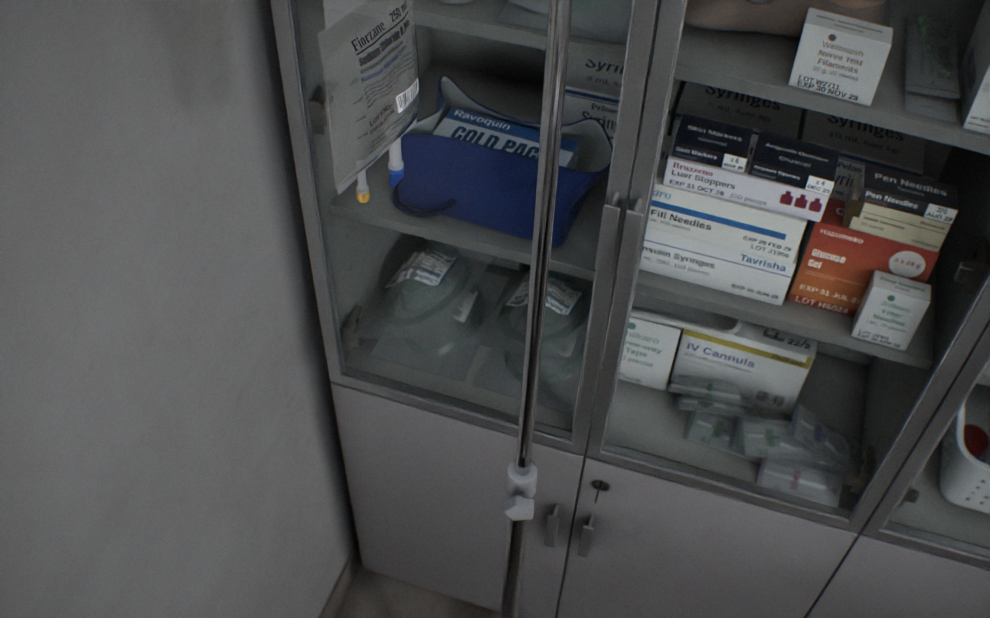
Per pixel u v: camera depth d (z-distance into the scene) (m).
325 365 1.578
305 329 1.455
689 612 1.701
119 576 1.094
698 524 1.487
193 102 0.991
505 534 1.709
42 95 0.764
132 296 0.979
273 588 1.608
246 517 1.420
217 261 1.136
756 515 1.420
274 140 1.192
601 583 1.727
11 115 0.735
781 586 1.541
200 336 1.144
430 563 1.895
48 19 0.744
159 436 1.108
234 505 1.367
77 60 0.794
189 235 1.057
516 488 1.058
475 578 1.878
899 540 1.351
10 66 0.718
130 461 1.058
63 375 0.897
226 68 1.034
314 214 1.260
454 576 1.903
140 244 0.968
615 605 1.771
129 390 1.019
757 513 1.416
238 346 1.250
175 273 1.050
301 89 1.111
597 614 1.822
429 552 1.861
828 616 1.562
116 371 0.985
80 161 0.837
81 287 0.889
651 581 1.663
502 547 1.748
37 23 0.733
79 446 0.952
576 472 1.493
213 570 1.351
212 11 0.975
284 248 1.307
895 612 1.489
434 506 1.720
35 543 0.916
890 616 1.503
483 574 1.854
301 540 1.685
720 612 1.666
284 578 1.649
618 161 1.035
